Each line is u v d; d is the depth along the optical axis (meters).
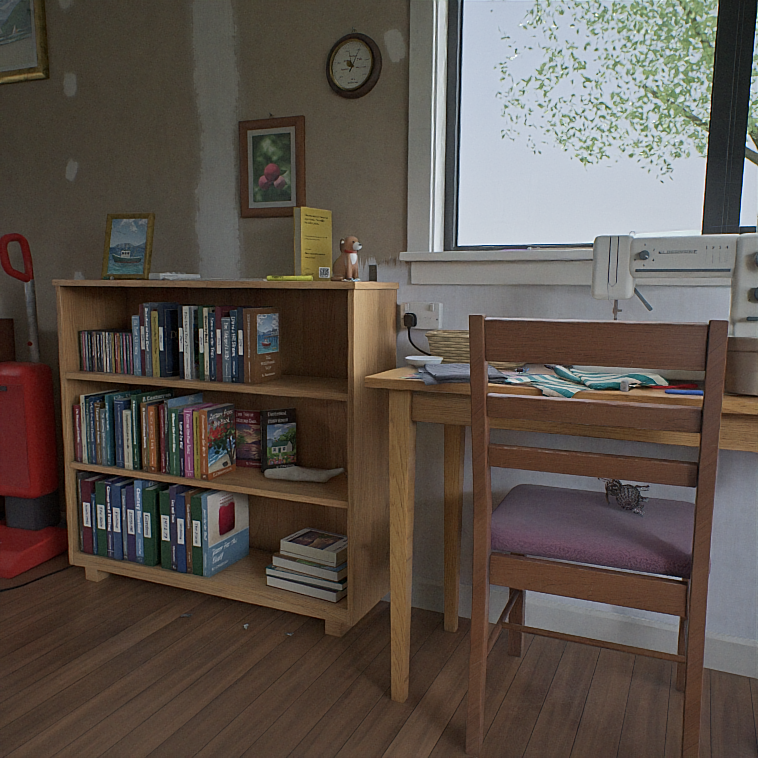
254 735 1.500
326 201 2.075
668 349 1.185
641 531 1.428
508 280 1.871
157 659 1.799
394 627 1.602
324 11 2.010
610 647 1.533
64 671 1.744
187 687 1.675
